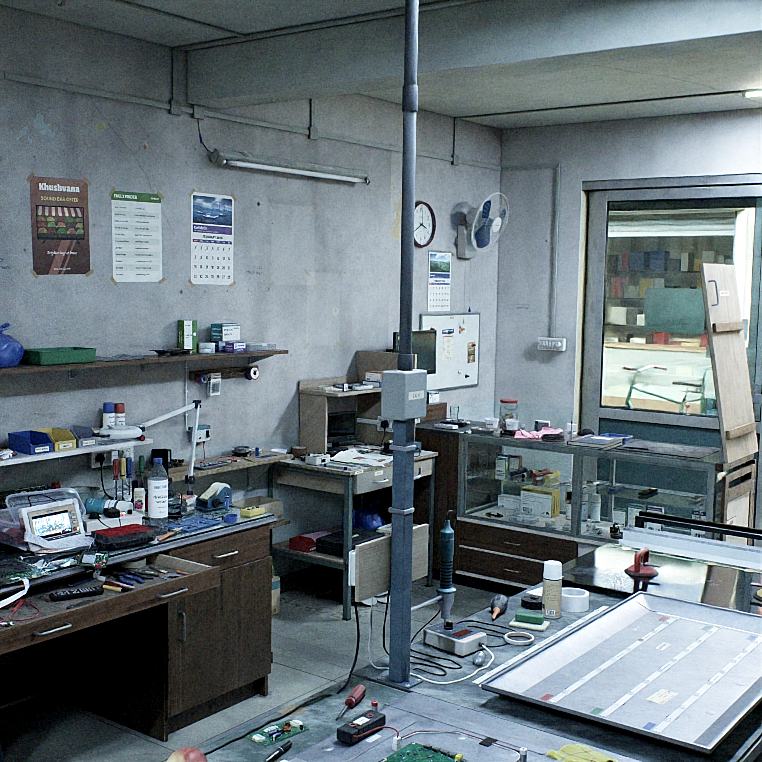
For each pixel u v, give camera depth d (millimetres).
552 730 2374
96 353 4768
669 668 2703
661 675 2659
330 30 4532
